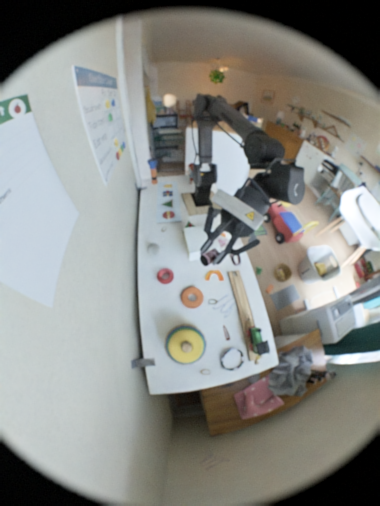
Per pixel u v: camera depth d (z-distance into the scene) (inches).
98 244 10.37
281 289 43.04
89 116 6.25
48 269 4.71
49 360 3.47
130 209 21.70
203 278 18.29
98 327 8.37
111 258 12.82
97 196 10.26
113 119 11.09
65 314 5.47
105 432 3.96
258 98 95.94
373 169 29.20
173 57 47.67
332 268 40.71
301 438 6.07
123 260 16.37
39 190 3.90
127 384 9.72
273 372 17.71
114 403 6.56
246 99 106.02
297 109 61.92
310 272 39.37
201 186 21.06
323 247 40.97
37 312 3.71
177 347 11.72
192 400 27.72
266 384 17.39
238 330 15.29
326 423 5.90
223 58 43.37
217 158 46.18
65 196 5.93
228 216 11.07
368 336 13.44
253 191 9.63
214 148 42.87
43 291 4.21
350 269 47.74
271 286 42.76
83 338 6.40
